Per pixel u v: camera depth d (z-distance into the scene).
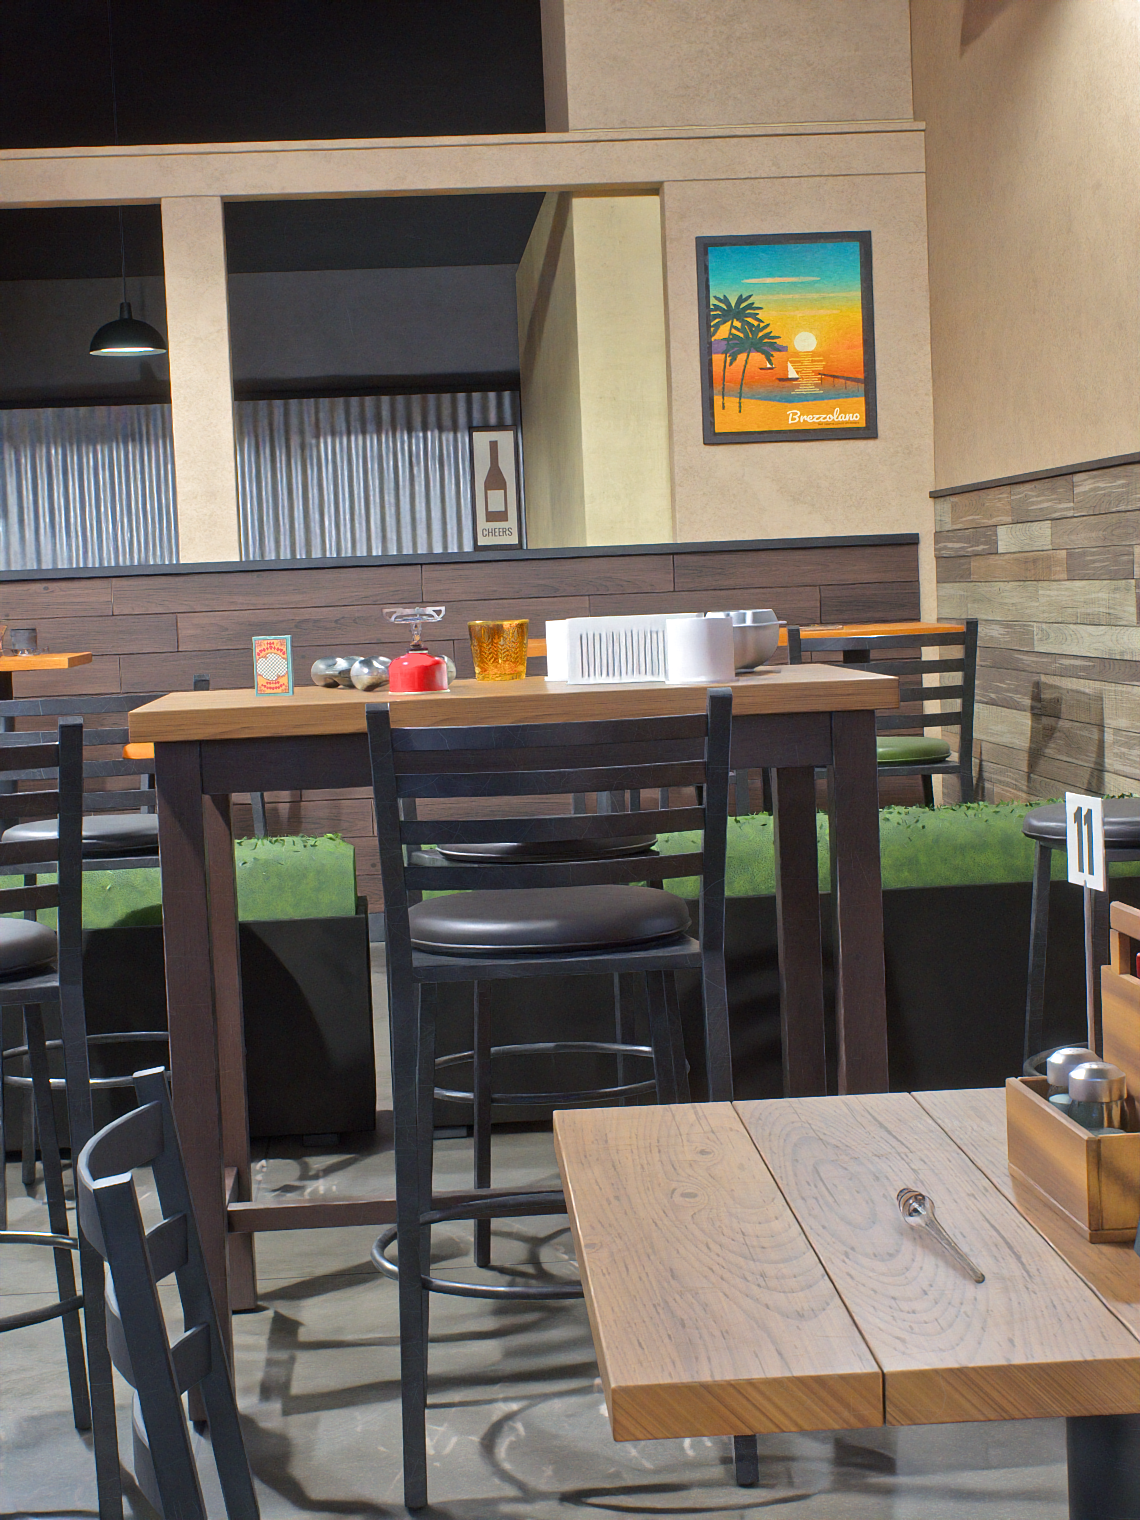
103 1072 5.550
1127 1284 1.586
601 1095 4.567
